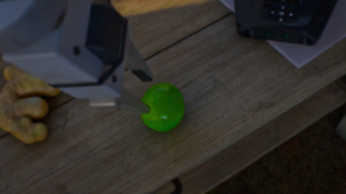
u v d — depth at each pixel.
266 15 0.487
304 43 0.494
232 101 0.468
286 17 0.483
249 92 0.472
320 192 1.140
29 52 0.223
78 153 0.450
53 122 0.476
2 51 0.203
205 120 0.457
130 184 0.424
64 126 0.472
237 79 0.484
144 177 0.426
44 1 0.186
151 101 0.419
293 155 1.211
